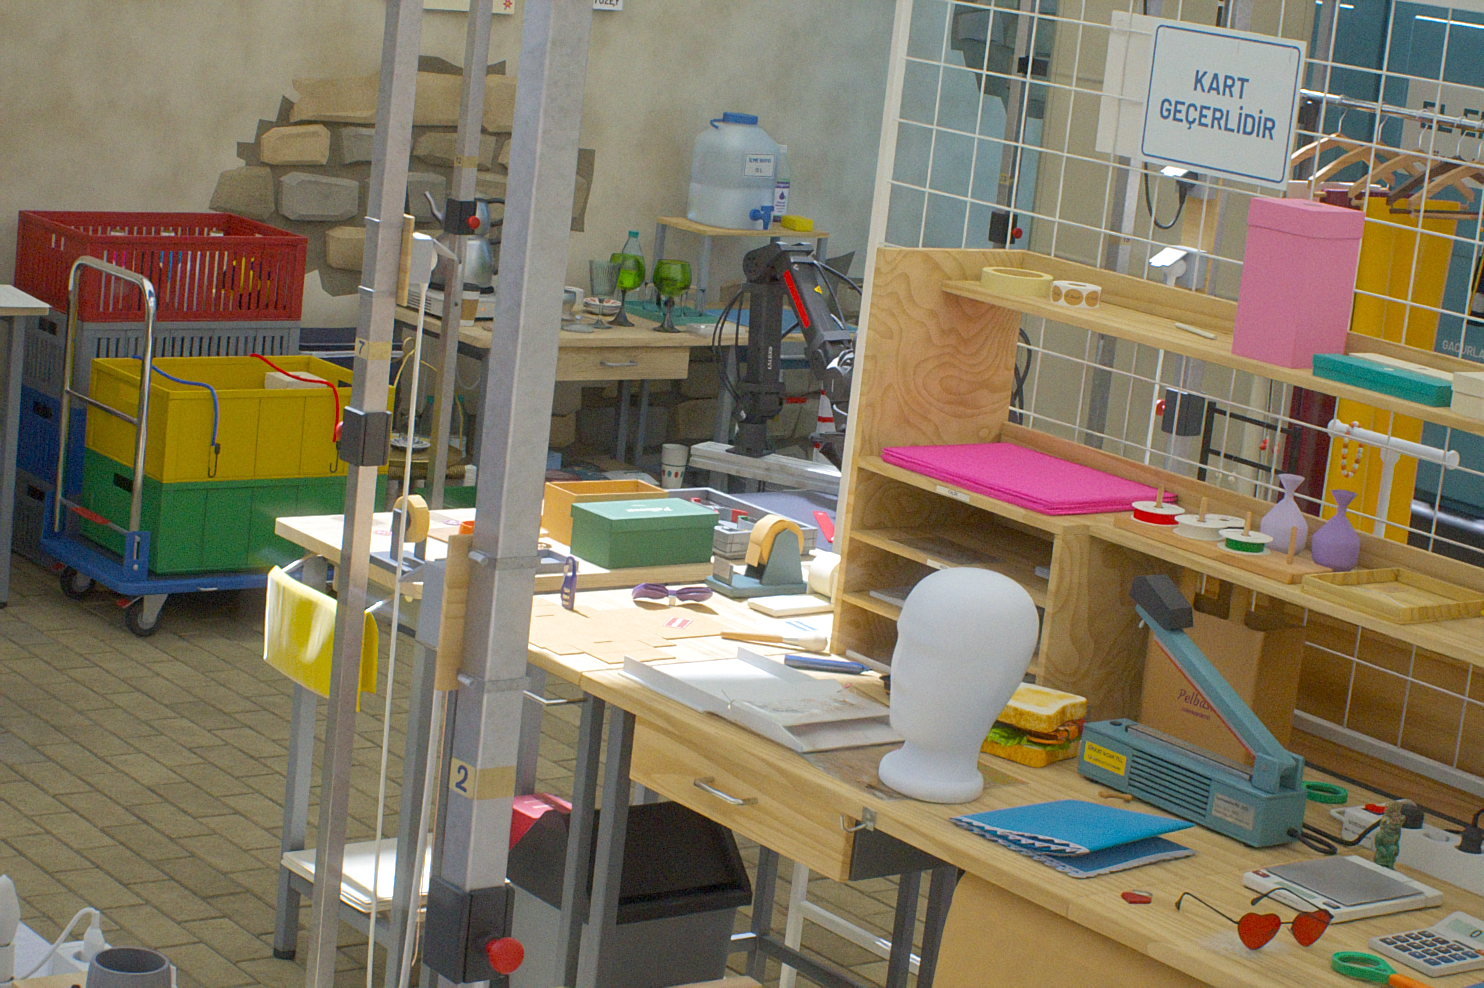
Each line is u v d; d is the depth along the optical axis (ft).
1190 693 14.065
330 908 15.549
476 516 8.319
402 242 14.920
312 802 20.046
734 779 13.692
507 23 28.011
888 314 14.947
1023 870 12.210
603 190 29.060
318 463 24.041
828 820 13.196
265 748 21.078
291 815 17.067
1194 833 12.941
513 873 15.611
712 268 30.071
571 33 8.016
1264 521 13.844
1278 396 23.465
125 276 23.073
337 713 15.324
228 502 23.627
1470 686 13.808
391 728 21.889
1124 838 12.354
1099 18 26.441
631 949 15.304
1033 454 15.219
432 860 15.299
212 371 24.738
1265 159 14.446
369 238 14.903
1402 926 12.005
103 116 25.821
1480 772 13.778
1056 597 14.021
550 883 15.359
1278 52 14.353
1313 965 11.447
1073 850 12.204
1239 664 13.843
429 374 28.371
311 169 27.191
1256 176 14.494
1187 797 13.066
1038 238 27.142
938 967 12.731
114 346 24.614
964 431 15.423
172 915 17.710
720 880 15.662
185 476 23.348
